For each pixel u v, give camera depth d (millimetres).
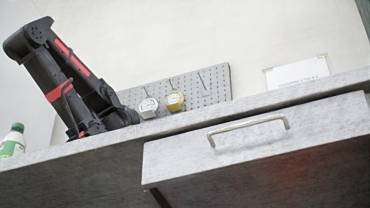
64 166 1191
